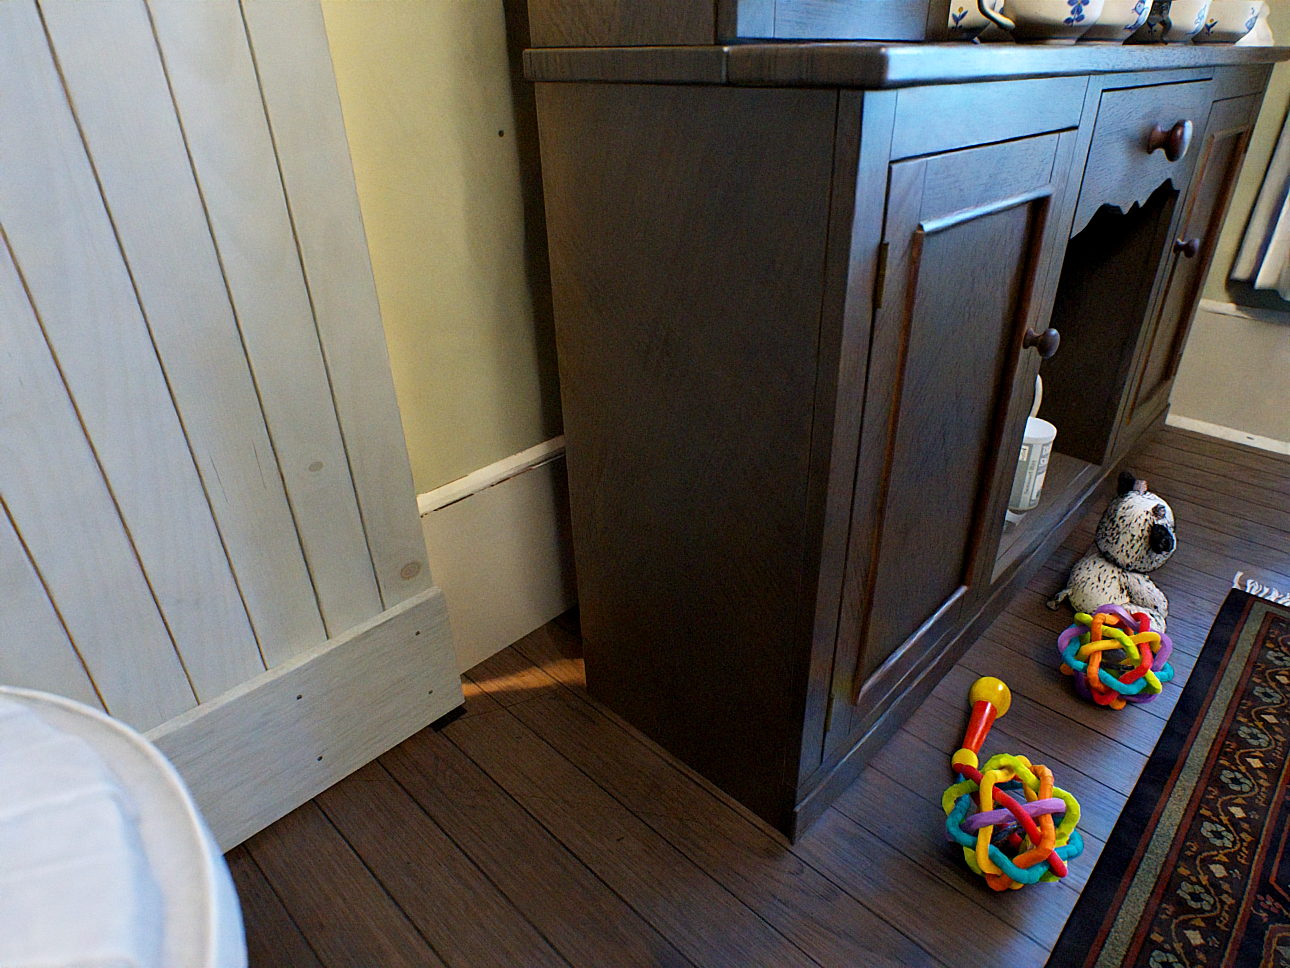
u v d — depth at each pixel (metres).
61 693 0.701
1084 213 0.919
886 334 0.644
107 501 0.678
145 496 0.700
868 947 0.775
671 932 0.791
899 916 0.802
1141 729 1.019
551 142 0.735
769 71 0.541
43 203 0.582
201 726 0.790
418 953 0.774
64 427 0.638
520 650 1.170
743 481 0.724
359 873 0.851
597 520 0.914
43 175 0.577
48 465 0.638
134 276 0.640
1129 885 0.820
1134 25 0.836
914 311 0.658
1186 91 1.074
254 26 0.644
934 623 0.989
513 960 0.767
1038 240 0.829
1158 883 0.822
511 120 0.916
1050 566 1.344
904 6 0.706
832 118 0.534
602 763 0.982
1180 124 0.989
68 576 0.675
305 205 0.719
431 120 0.846
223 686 0.814
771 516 0.716
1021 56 0.621
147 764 0.348
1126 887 0.818
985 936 0.783
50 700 0.378
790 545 0.713
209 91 0.636
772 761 0.851
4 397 0.603
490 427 1.043
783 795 0.860
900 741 1.007
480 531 1.065
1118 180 0.976
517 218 0.967
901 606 0.914
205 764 0.807
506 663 1.145
